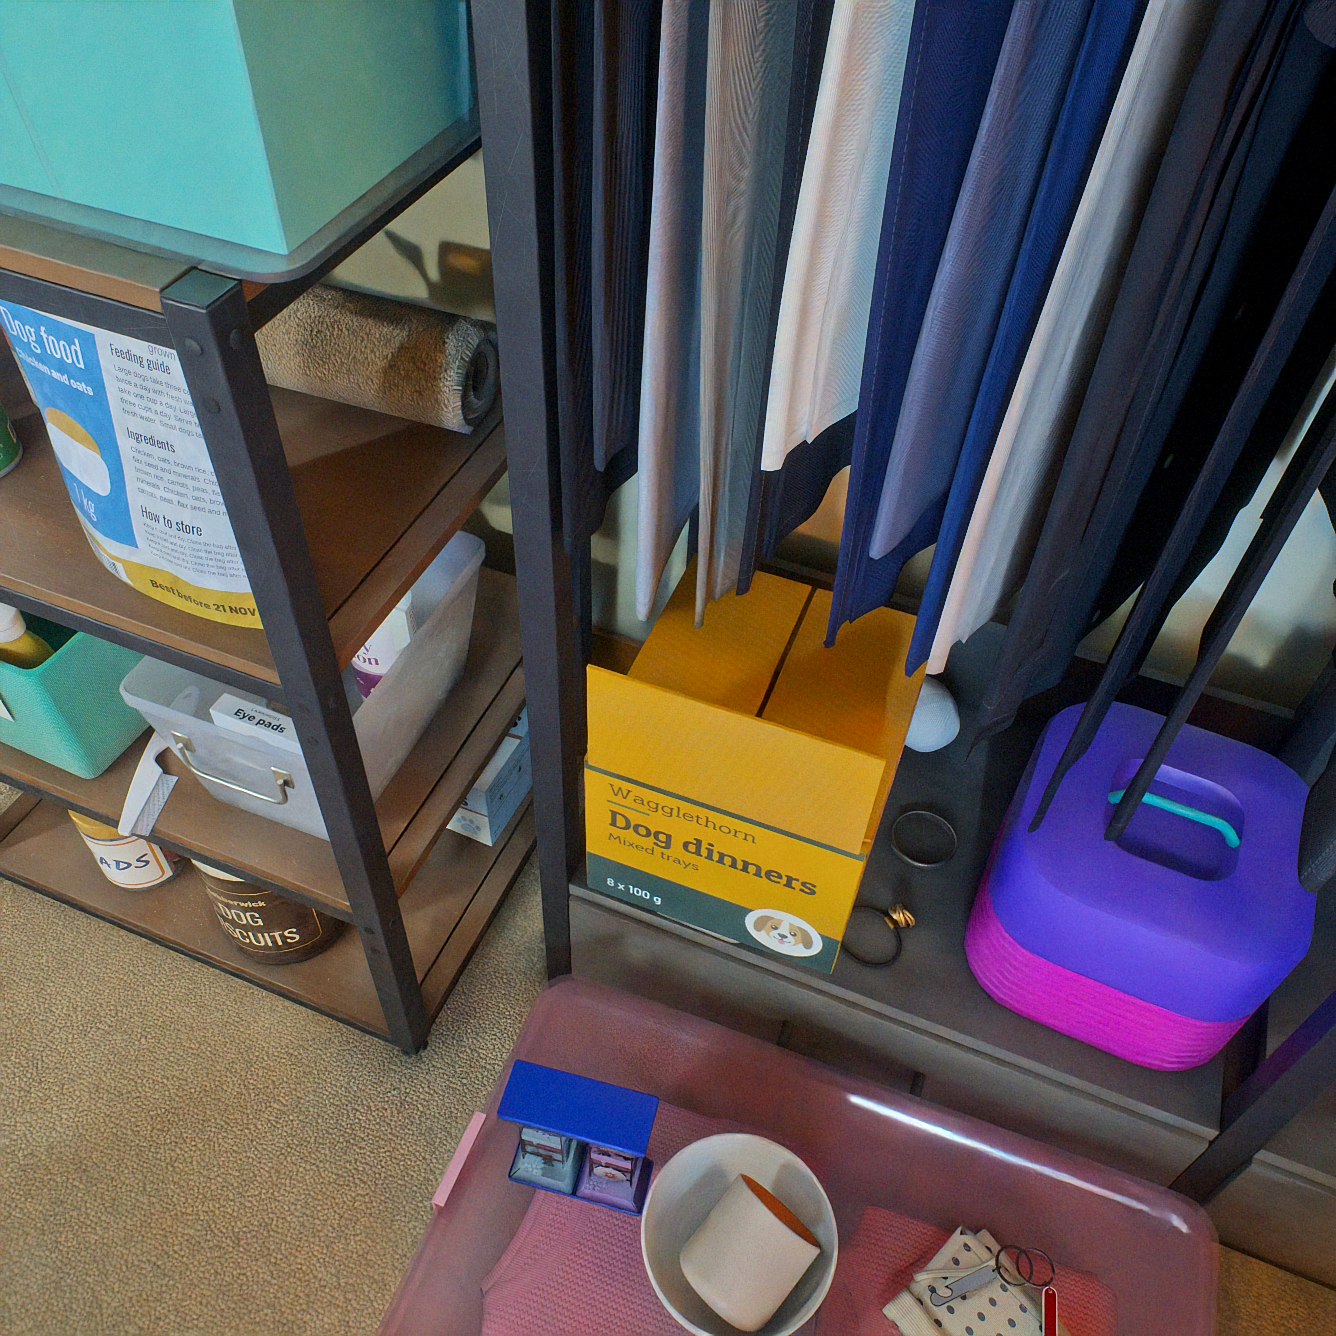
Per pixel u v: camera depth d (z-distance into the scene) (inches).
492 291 49.07
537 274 25.10
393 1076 48.10
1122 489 26.02
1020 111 20.87
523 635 33.95
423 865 53.60
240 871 42.35
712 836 33.08
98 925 52.28
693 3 21.28
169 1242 43.59
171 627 32.75
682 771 31.20
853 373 26.19
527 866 55.14
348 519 36.13
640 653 35.11
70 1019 49.29
